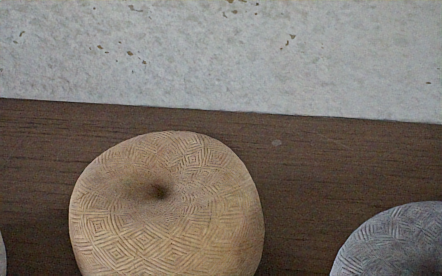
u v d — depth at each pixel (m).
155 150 0.630
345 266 0.550
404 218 0.570
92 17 0.734
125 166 0.623
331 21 0.698
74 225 0.603
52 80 0.773
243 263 0.602
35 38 0.754
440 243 0.561
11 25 0.752
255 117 0.745
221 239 0.585
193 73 0.745
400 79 0.714
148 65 0.749
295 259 0.646
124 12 0.727
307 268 0.640
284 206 0.680
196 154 0.624
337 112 0.740
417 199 0.674
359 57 0.710
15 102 0.781
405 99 0.722
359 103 0.732
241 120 0.744
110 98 0.772
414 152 0.706
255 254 0.612
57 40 0.752
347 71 0.719
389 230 0.566
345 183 0.690
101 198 0.602
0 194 0.711
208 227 0.582
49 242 0.675
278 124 0.738
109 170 0.619
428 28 0.687
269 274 0.640
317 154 0.712
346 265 0.551
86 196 0.604
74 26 0.742
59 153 0.736
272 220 0.672
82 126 0.755
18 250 0.672
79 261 0.609
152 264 0.581
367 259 0.552
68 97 0.780
